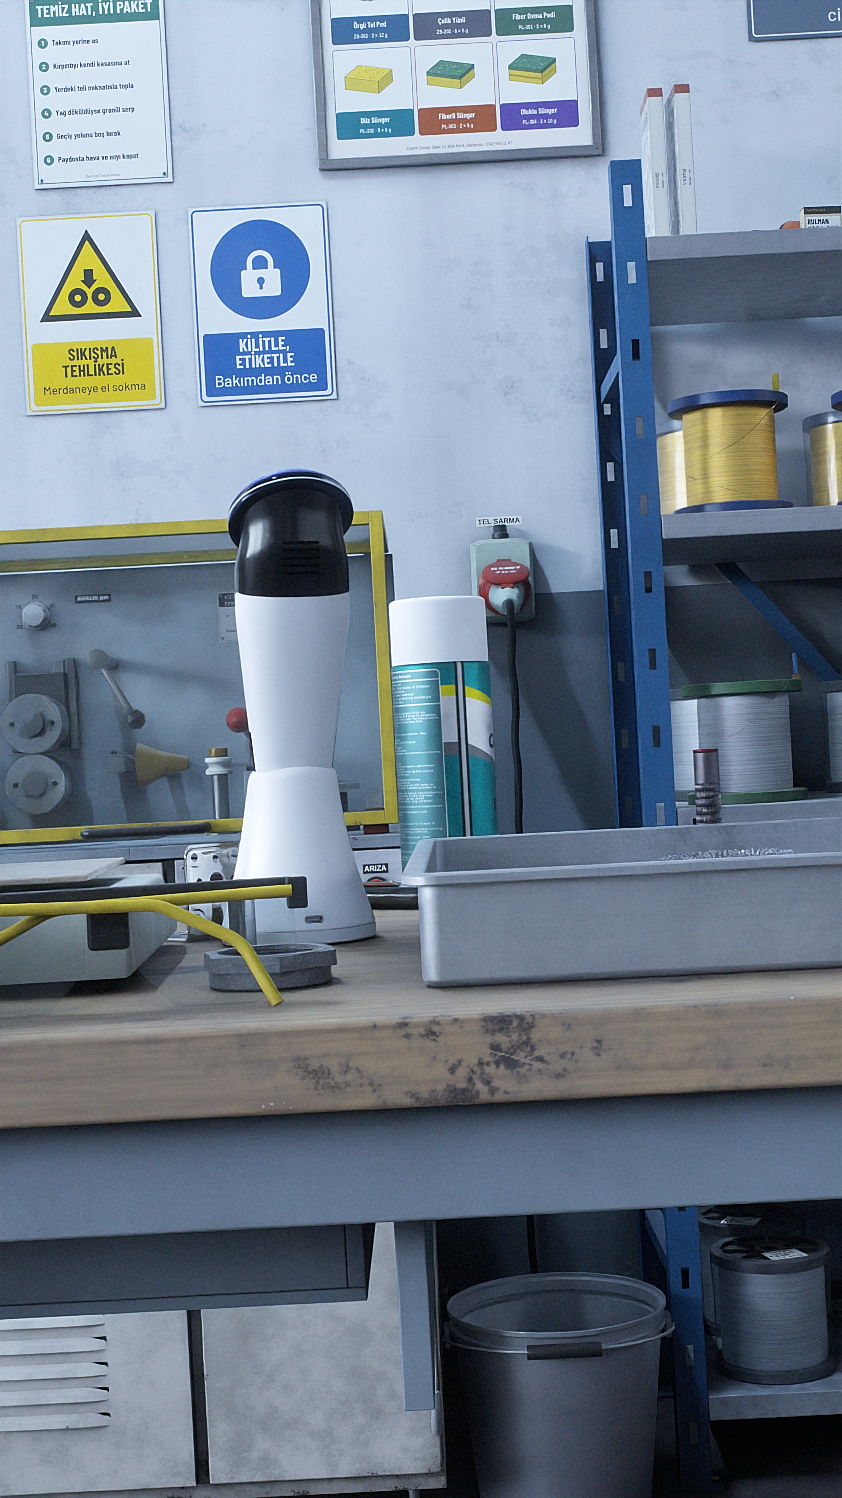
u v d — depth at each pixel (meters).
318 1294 0.866
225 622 2.781
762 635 3.051
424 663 1.241
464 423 3.055
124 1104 0.705
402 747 1.253
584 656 3.053
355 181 3.056
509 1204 0.728
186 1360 2.395
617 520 3.026
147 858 2.396
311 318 3.053
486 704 1.255
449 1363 3.053
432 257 3.055
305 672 0.985
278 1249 0.867
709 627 3.052
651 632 2.608
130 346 3.055
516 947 0.781
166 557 2.775
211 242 3.055
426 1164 0.728
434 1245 2.492
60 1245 0.867
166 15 3.059
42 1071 0.705
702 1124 0.728
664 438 2.889
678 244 2.609
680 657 3.052
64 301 3.056
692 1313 2.606
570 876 0.775
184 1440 2.395
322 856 0.994
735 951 0.779
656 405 3.053
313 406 3.056
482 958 0.782
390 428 3.055
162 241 3.058
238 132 3.058
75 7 3.056
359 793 2.780
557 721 3.053
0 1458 2.397
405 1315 0.764
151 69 3.055
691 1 3.053
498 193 3.055
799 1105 0.727
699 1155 0.728
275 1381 2.395
